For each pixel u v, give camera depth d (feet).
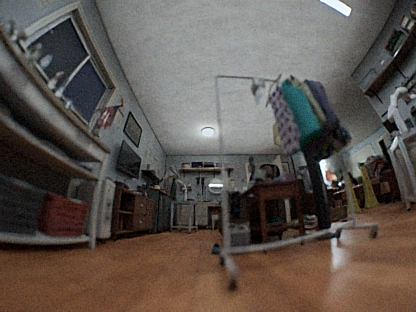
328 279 1.048
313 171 4.028
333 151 2.933
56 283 0.691
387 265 0.561
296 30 4.110
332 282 0.943
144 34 4.509
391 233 1.176
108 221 3.526
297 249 2.808
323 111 2.741
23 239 0.831
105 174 5.372
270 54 5.544
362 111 7.945
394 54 1.865
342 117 9.184
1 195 0.653
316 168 3.973
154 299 1.119
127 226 5.087
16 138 1.084
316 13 3.057
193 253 3.580
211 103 8.952
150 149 11.108
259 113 9.787
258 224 4.919
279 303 0.931
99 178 3.239
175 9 3.677
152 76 6.743
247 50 5.493
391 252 0.709
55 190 2.690
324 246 2.392
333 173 14.819
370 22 2.023
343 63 4.868
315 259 1.852
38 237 1.204
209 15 4.006
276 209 4.875
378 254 0.904
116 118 6.155
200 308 1.022
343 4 2.052
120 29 4.009
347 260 1.286
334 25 3.209
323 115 2.534
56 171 2.705
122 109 6.650
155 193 8.374
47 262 0.989
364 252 1.219
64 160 2.055
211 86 7.657
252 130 11.824
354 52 3.974
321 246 2.468
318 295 0.826
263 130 11.791
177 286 1.541
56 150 1.939
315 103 2.714
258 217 5.040
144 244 4.292
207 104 9.033
